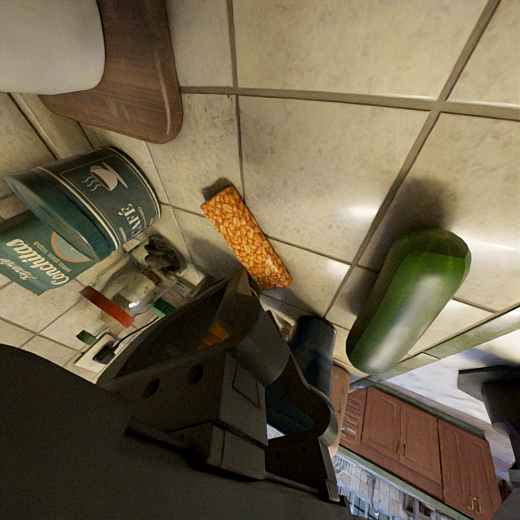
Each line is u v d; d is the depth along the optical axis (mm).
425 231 95
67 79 106
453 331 155
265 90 103
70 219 151
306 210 143
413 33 67
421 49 69
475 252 108
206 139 140
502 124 72
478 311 132
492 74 65
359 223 130
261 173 139
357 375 309
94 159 174
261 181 143
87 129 194
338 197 125
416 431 1938
